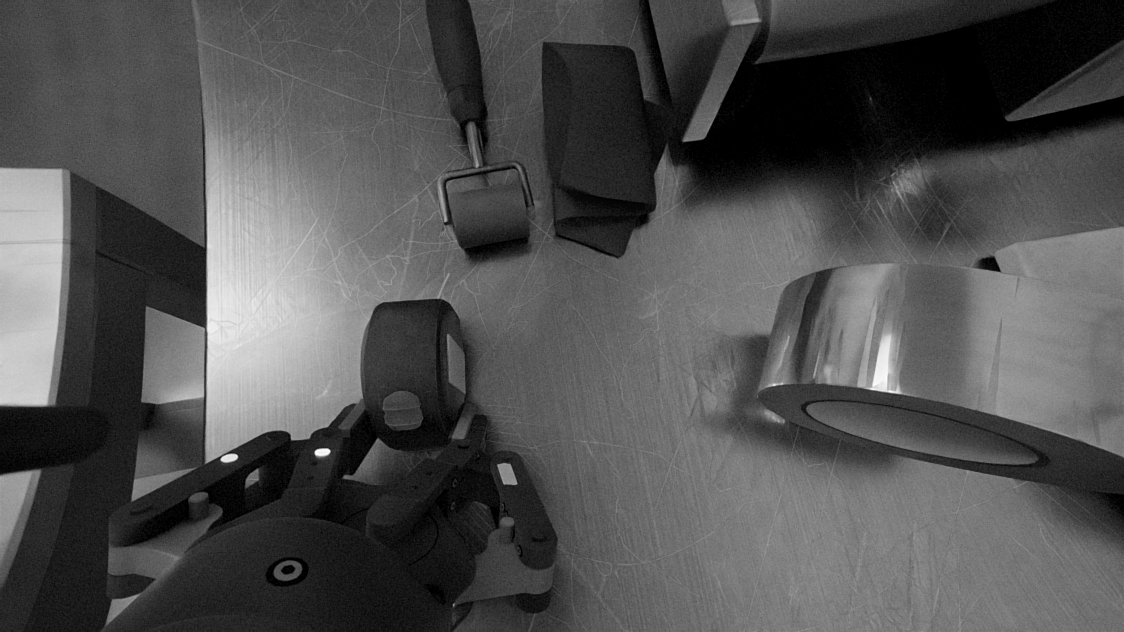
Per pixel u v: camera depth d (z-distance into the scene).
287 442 0.224
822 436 0.307
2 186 0.314
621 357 0.317
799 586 0.288
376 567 0.140
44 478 0.280
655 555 0.290
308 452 0.209
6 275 0.301
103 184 1.204
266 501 0.220
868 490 0.301
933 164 0.352
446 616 0.159
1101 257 0.316
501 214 0.307
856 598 0.287
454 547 0.178
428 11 0.348
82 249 0.314
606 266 0.331
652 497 0.297
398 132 0.351
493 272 0.328
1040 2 0.284
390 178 0.343
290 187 0.340
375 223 0.335
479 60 0.343
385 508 0.179
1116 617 0.291
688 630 0.281
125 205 0.348
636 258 0.333
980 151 0.355
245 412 0.305
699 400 0.311
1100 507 0.303
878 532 0.295
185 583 0.127
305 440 0.235
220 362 0.311
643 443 0.304
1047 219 0.343
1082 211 0.345
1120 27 0.298
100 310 0.319
